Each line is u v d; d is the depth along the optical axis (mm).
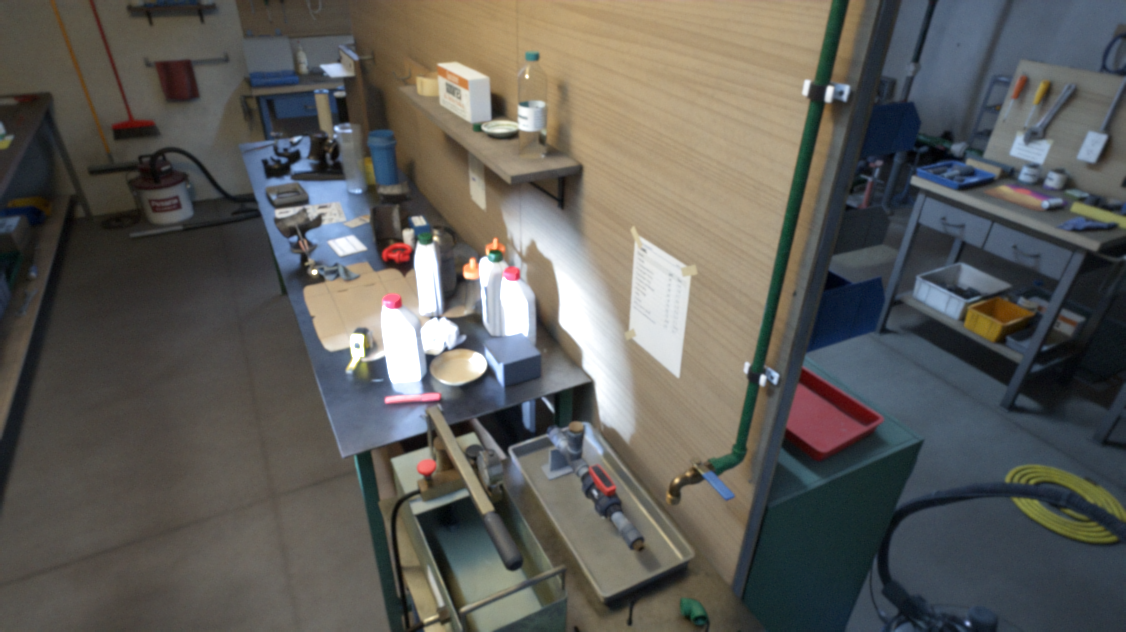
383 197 2506
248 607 2091
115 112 4421
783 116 939
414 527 1312
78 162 4464
